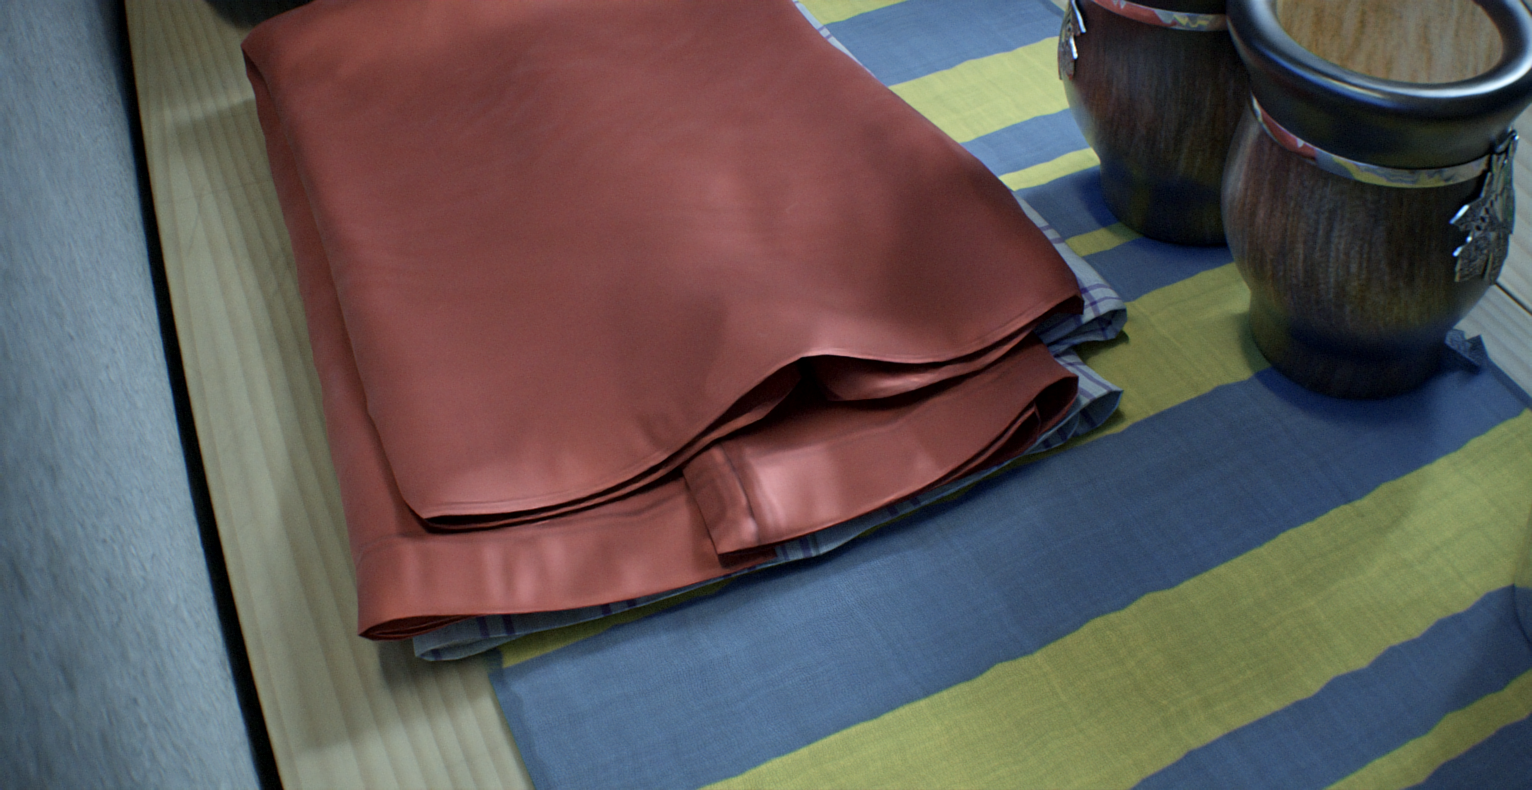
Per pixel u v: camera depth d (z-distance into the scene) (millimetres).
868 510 390
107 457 325
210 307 507
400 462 401
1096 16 437
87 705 225
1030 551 388
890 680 364
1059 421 406
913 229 455
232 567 416
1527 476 385
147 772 249
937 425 408
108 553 288
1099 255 473
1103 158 466
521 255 473
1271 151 379
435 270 473
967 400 413
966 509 402
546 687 374
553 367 433
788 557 389
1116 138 448
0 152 303
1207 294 454
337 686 381
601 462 403
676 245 457
